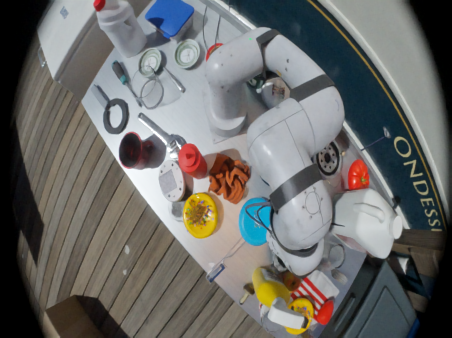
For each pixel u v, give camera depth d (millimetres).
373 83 799
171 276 1482
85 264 1483
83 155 1562
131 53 673
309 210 246
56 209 1522
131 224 1514
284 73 378
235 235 641
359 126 1114
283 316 377
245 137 664
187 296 1472
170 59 689
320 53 996
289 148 263
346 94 1040
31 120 1611
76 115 1595
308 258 347
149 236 1507
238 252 637
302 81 321
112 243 1501
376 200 426
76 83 758
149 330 1441
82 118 1591
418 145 708
